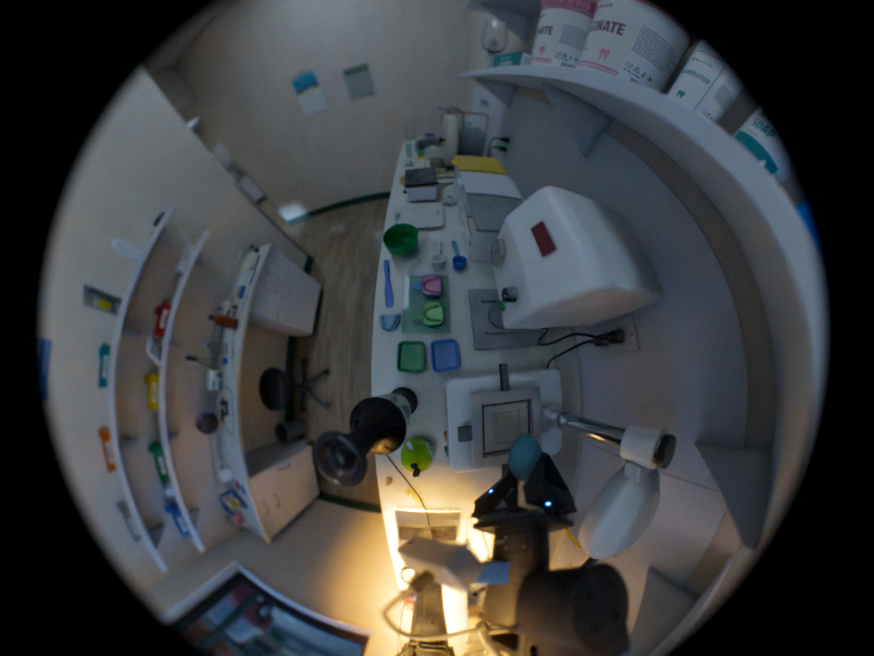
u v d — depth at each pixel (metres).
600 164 0.153
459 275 0.520
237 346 0.591
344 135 0.939
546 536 0.073
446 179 0.673
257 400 0.879
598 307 0.156
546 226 0.151
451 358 0.453
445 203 0.615
